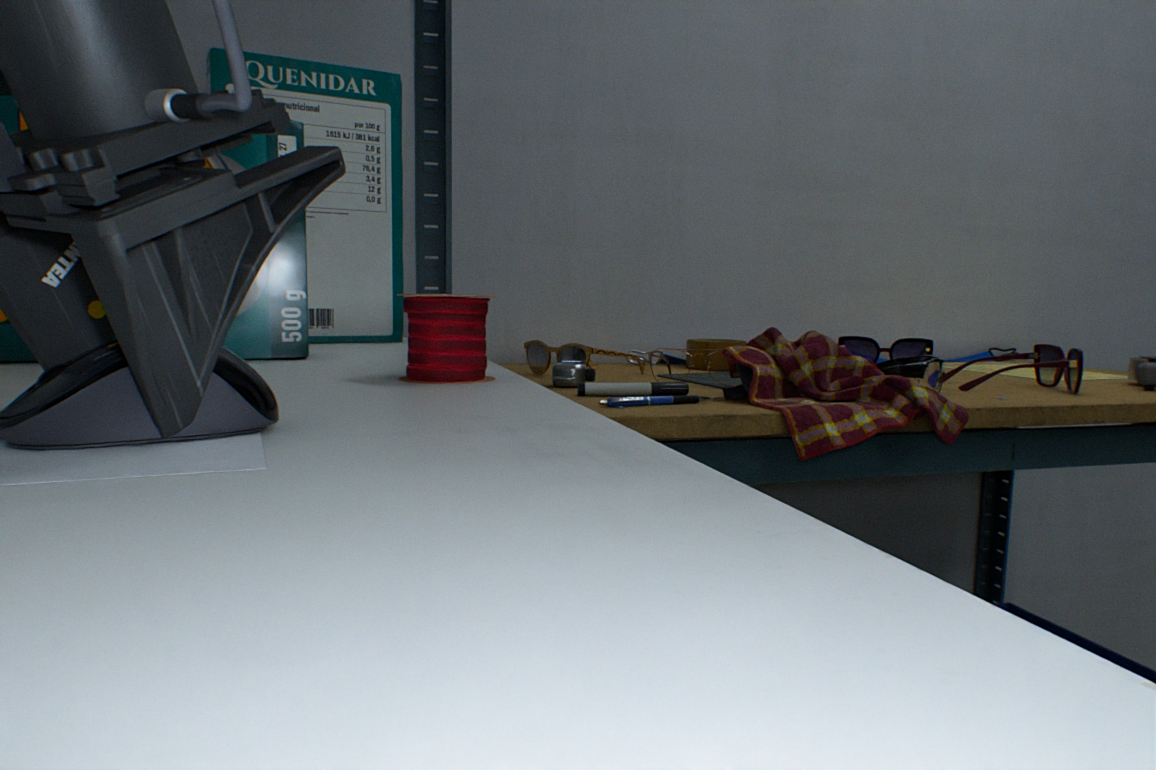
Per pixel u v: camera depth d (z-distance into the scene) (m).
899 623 0.147
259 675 0.123
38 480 0.241
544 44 1.371
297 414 0.378
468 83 1.344
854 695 0.120
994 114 1.633
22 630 0.138
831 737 0.109
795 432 0.867
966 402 0.989
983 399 1.022
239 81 0.252
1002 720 0.114
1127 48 1.705
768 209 1.520
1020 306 1.706
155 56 0.276
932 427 0.932
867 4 1.527
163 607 0.149
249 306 0.647
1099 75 1.693
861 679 0.125
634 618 0.147
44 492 0.229
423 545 0.187
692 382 1.149
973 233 1.653
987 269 1.672
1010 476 1.698
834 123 1.537
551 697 0.118
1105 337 1.779
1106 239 1.749
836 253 1.571
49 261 0.315
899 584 0.167
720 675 0.126
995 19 1.608
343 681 0.122
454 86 1.338
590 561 0.178
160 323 0.283
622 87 1.416
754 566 0.177
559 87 1.386
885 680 0.125
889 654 0.134
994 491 1.737
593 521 0.210
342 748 0.104
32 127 0.277
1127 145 1.735
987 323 1.688
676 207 1.470
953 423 0.905
